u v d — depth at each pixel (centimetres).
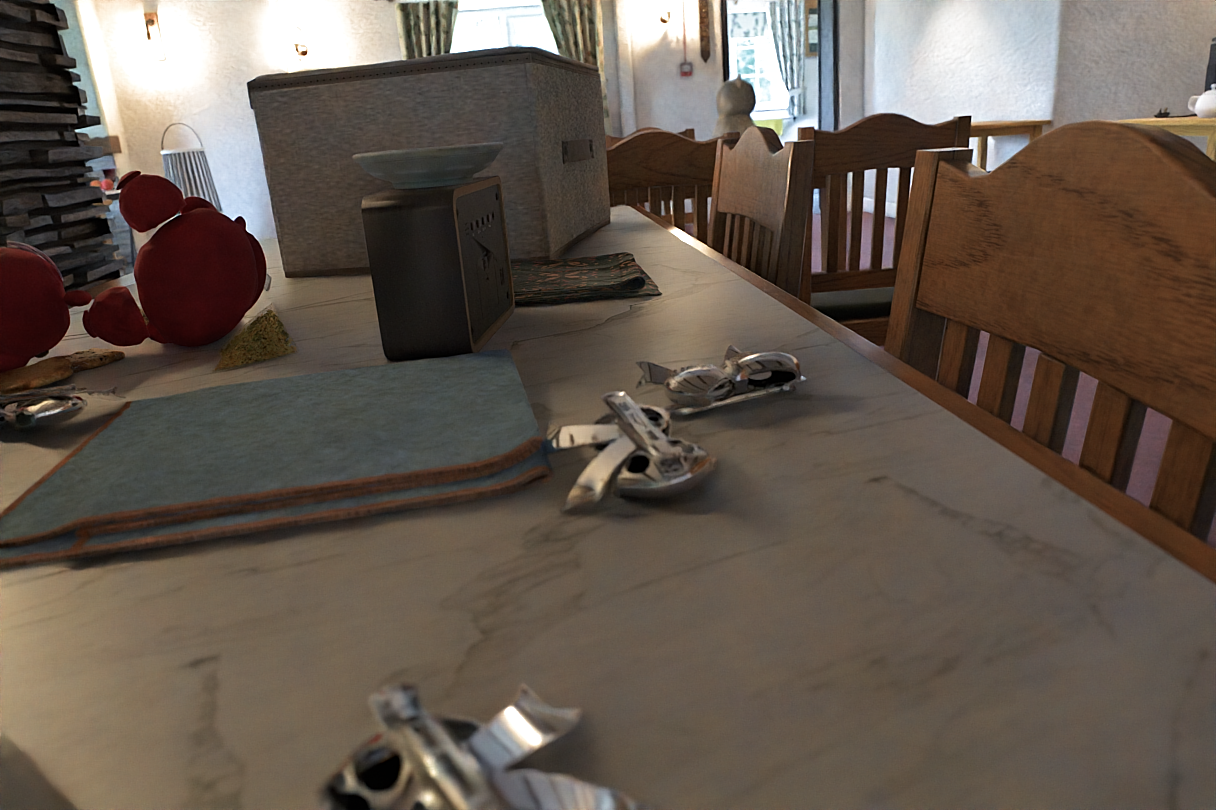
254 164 689.0
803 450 34.4
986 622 22.1
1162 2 469.4
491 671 21.8
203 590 27.0
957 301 51.0
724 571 25.7
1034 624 21.9
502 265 62.9
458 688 21.2
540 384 46.2
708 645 22.2
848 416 37.8
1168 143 35.0
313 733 19.9
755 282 71.0
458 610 24.7
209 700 21.4
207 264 59.3
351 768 16.7
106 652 23.9
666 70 716.3
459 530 29.8
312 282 88.4
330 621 24.7
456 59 82.5
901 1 650.2
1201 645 20.5
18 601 27.2
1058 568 24.4
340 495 32.1
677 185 178.0
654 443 30.9
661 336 54.4
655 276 75.6
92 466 37.7
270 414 41.8
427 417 39.4
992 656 20.8
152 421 43.4
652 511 30.1
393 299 51.6
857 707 19.4
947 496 29.4
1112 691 19.2
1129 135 36.4
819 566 25.6
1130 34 472.8
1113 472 37.9
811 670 20.8
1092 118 485.3
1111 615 22.0
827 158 178.2
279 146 88.3
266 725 20.3
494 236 60.7
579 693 20.7
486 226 58.4
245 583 27.2
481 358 48.9
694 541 27.7
